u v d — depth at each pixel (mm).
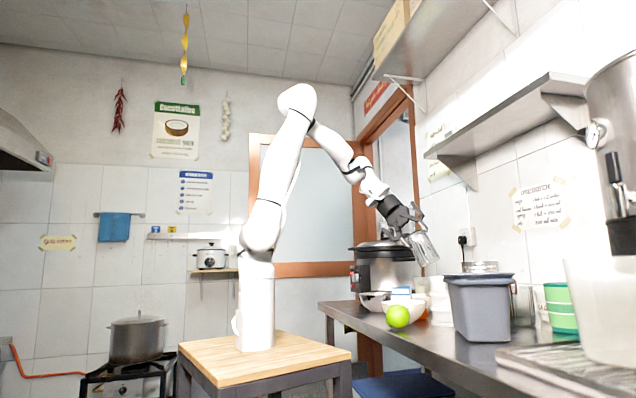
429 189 1826
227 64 2831
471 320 702
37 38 2453
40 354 2244
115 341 2070
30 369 2217
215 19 2323
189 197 2656
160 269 2520
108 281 2417
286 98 982
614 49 913
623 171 572
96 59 2645
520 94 940
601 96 614
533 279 1159
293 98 956
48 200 2398
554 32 1093
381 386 1465
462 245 1466
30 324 2256
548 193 1104
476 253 1447
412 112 2027
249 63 2827
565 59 1054
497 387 481
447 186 1663
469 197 1498
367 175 1133
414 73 1846
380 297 1186
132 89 2681
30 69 2509
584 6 997
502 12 1330
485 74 1409
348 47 2662
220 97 2863
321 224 2758
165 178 2633
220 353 806
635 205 547
